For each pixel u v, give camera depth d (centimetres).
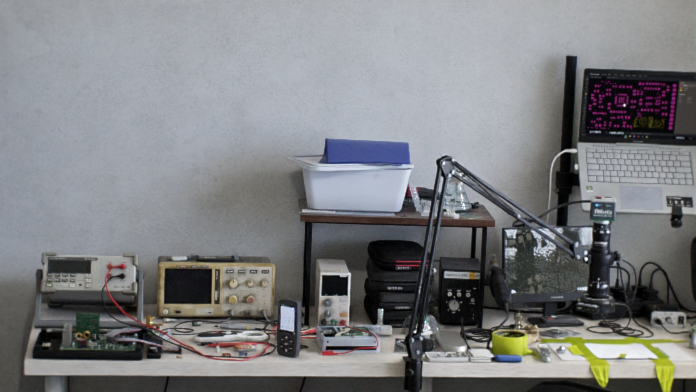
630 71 460.3
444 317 454.7
